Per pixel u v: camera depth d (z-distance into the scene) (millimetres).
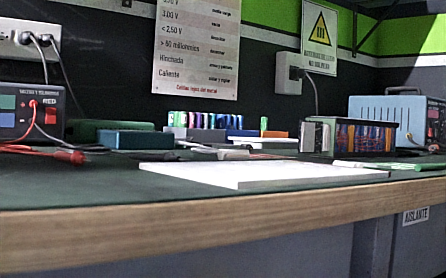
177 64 1118
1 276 258
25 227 228
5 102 631
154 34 1098
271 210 342
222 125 1104
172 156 487
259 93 1327
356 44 1579
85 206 252
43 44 853
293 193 358
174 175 401
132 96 1072
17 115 644
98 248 256
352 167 510
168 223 285
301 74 1295
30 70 915
